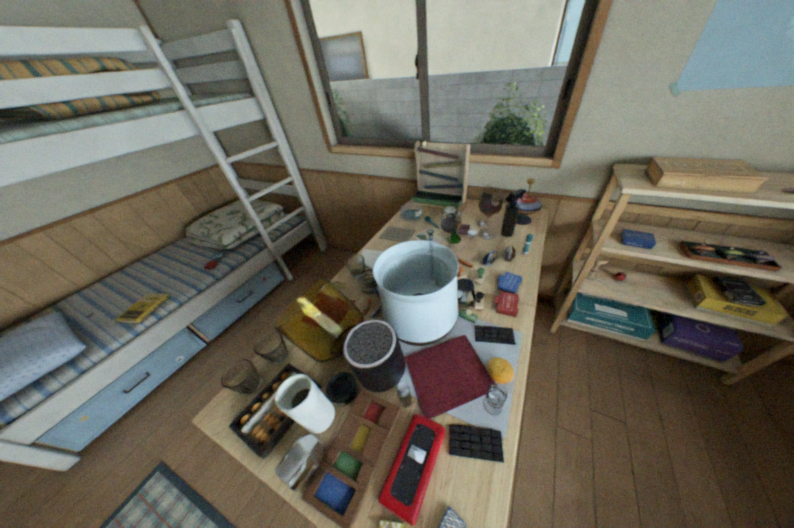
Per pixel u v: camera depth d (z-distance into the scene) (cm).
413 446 58.5
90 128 108.3
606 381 136.5
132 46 113.4
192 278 171.9
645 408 125.3
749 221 105.2
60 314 146.6
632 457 111.3
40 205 155.8
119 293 165.9
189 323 161.1
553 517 99.3
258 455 58.4
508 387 68.0
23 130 97.8
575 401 130.3
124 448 131.2
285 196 239.1
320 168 196.0
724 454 109.5
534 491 105.5
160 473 121.0
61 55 147.7
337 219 226.9
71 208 166.7
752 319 108.5
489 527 48.7
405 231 132.8
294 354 81.8
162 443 131.4
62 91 100.0
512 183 139.2
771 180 89.7
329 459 58.0
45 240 160.3
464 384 69.1
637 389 132.2
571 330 162.1
